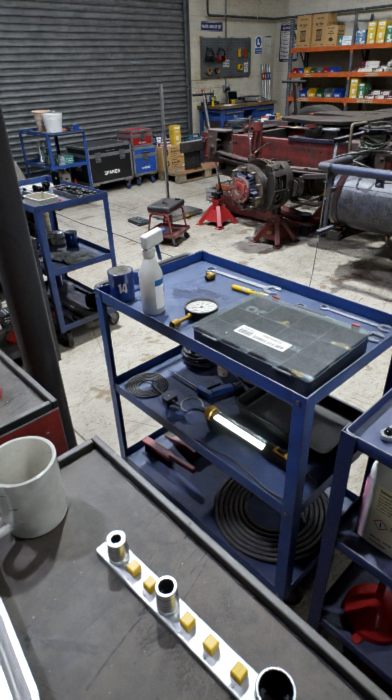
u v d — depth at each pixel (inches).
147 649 17.50
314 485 48.53
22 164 245.50
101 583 19.81
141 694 16.25
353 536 43.61
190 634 17.69
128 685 16.50
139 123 284.33
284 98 342.33
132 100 275.09
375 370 100.89
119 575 19.88
